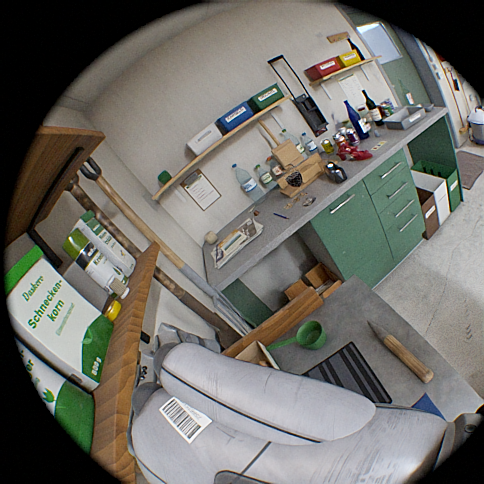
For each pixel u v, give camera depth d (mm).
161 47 946
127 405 174
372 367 523
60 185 350
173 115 1230
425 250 1587
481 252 1212
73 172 372
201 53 1063
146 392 63
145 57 947
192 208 1554
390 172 1218
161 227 1210
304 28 1113
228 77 1209
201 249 1661
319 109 1401
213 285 1097
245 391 52
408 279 1537
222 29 997
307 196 1254
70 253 339
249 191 1514
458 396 324
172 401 56
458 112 1798
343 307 713
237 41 1079
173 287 713
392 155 1171
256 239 1248
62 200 497
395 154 1174
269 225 1273
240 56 1149
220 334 820
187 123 1286
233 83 1240
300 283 1806
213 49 1070
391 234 1425
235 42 1080
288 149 1394
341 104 1497
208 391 53
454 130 1889
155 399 58
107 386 196
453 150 1307
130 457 124
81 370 197
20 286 164
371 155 1136
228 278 1160
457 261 1330
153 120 1200
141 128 1196
